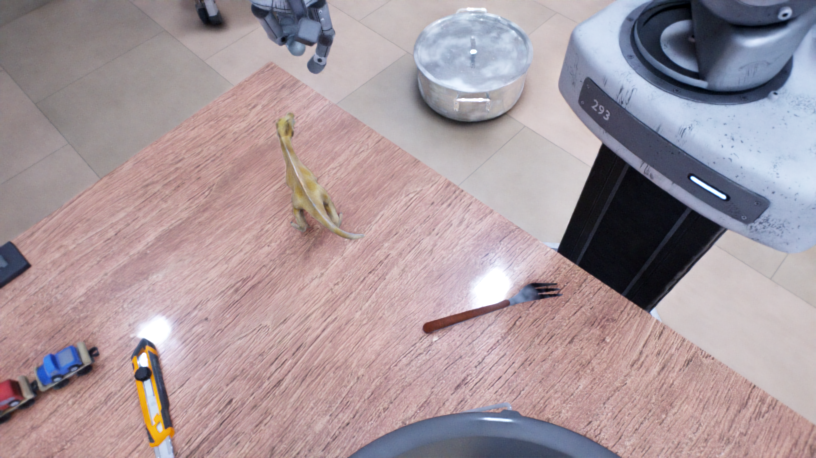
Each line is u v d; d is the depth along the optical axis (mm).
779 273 1503
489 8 2196
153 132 1910
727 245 1558
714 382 629
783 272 1504
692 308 1460
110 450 620
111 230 786
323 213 669
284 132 729
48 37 2230
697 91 421
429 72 1779
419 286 714
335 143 856
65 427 636
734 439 595
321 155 844
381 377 650
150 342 676
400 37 2125
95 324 706
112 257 761
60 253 769
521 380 641
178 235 776
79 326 706
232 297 718
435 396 635
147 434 614
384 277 723
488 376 645
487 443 399
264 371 661
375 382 648
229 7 2282
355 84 1993
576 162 1748
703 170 414
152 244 770
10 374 675
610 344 659
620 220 848
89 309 718
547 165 1747
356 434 616
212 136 877
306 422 626
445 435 384
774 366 1366
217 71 2068
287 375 657
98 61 2133
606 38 460
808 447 587
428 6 2222
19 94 2050
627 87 434
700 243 734
